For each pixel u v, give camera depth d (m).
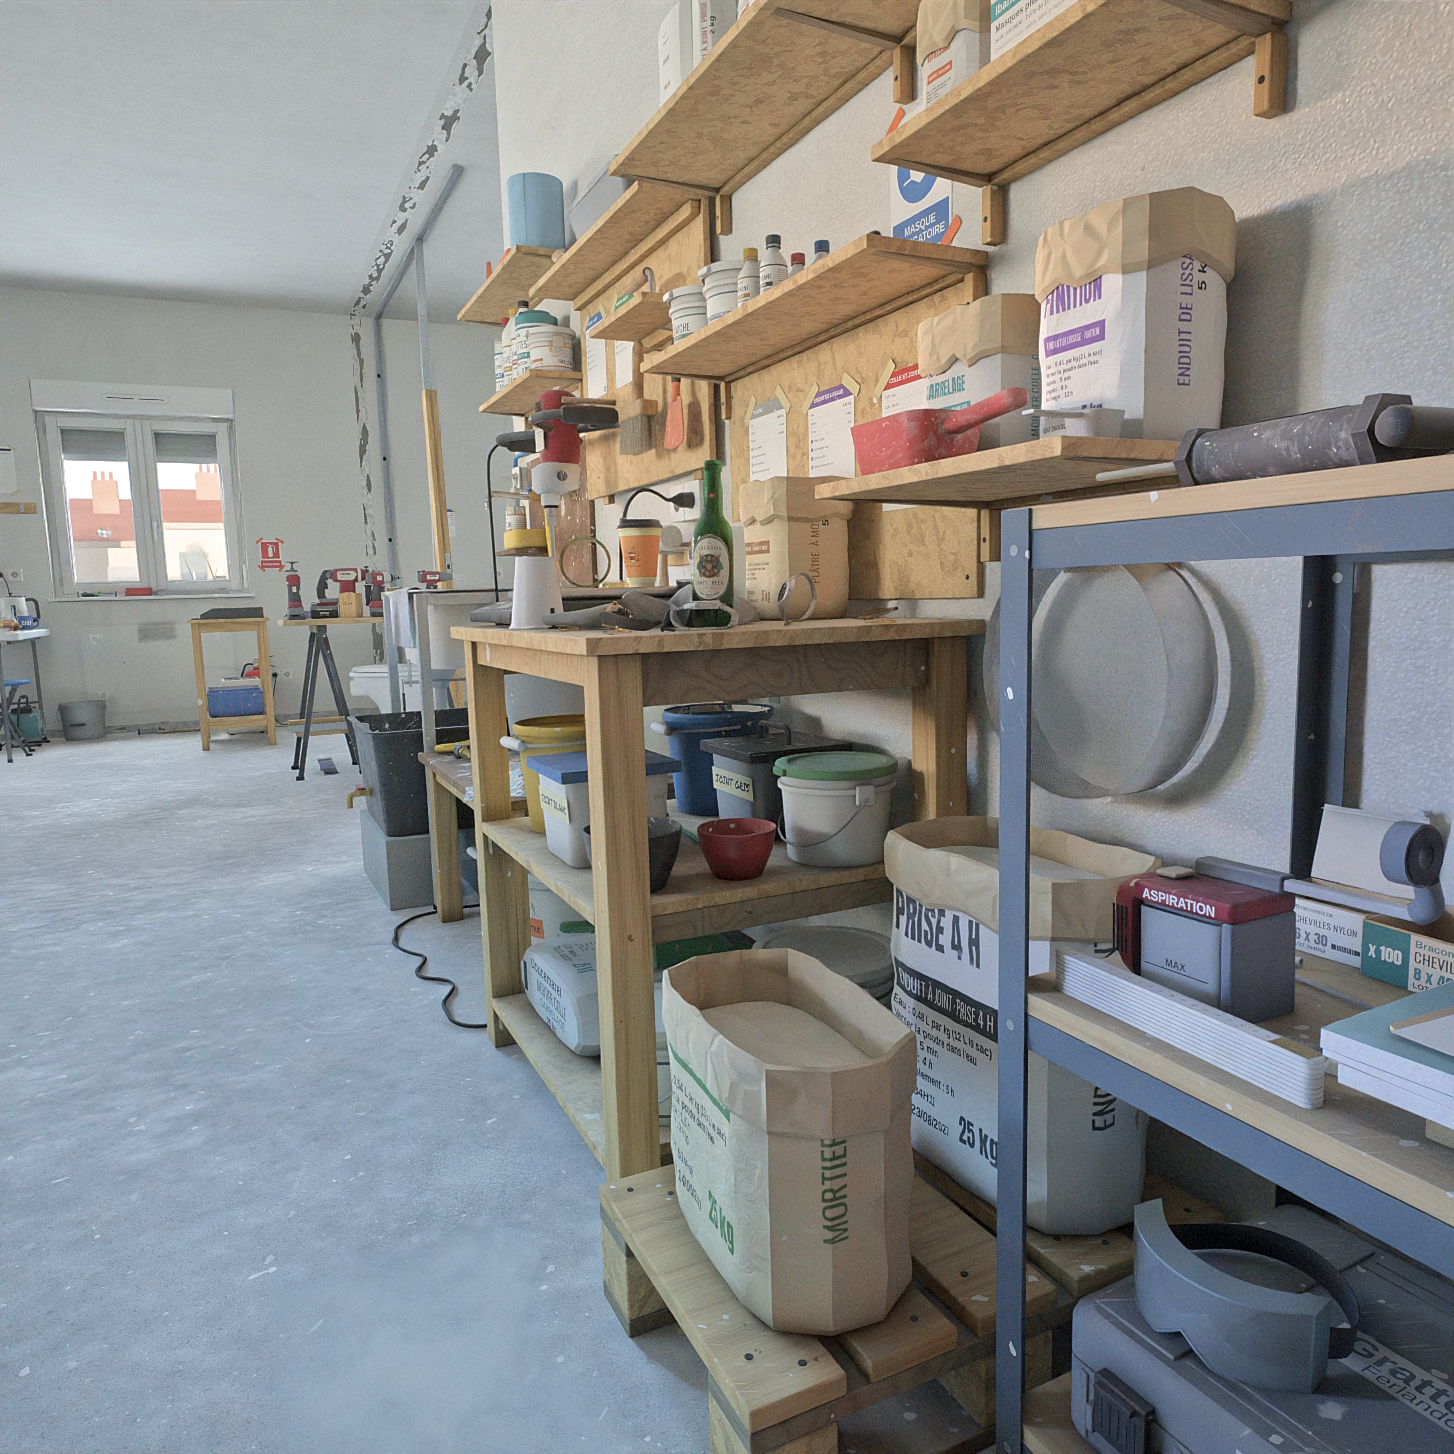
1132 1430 0.812
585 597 1.701
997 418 1.215
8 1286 1.321
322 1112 1.751
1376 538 0.571
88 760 5.968
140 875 3.348
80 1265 1.359
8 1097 1.837
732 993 1.262
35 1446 1.066
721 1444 0.963
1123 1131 1.122
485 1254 1.358
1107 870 1.216
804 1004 1.239
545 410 2.407
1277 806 1.095
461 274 6.712
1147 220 1.000
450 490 8.036
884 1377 0.961
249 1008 2.213
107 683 7.170
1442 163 0.902
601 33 2.619
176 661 7.340
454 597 2.813
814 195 1.800
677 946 1.760
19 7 3.616
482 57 4.042
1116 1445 0.830
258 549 7.494
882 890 1.548
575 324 2.976
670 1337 1.197
